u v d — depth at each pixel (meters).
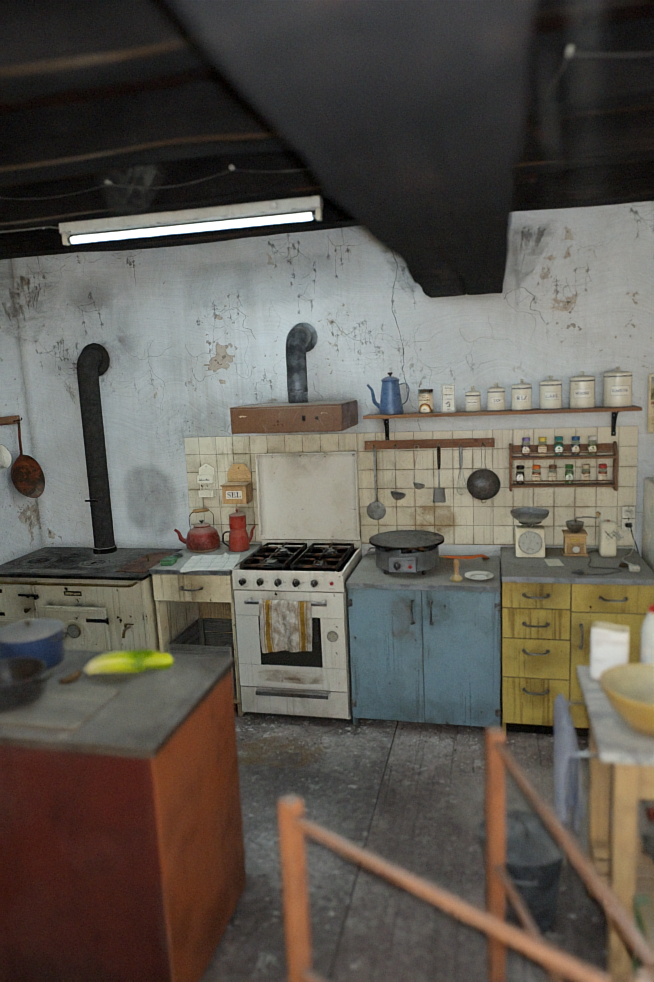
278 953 2.315
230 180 3.009
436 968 2.230
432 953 2.291
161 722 2.055
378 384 3.998
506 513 3.953
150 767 1.930
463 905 1.291
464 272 2.895
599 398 3.745
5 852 2.098
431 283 3.194
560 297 3.709
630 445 3.746
